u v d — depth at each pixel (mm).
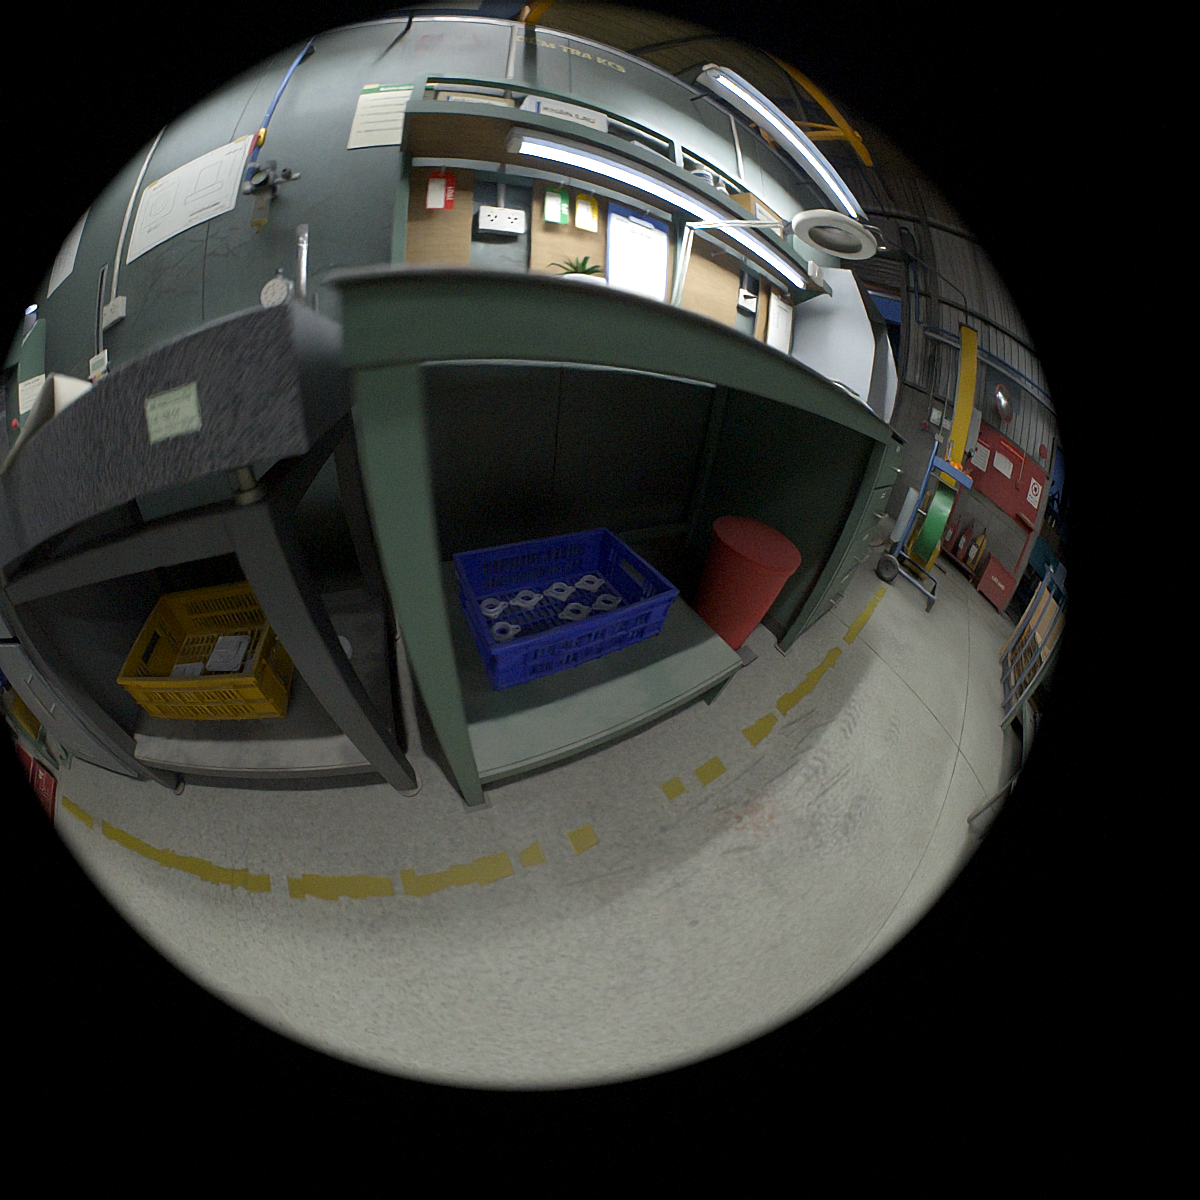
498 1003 161
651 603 662
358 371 145
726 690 820
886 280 1270
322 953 186
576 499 1142
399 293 128
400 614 236
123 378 85
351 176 388
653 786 600
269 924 194
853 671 781
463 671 680
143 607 552
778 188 585
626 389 980
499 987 199
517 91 291
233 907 183
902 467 2052
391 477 183
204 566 755
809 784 498
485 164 473
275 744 449
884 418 1059
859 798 388
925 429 1592
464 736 367
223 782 455
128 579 498
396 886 382
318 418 200
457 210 519
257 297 484
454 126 292
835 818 378
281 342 135
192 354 110
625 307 168
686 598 1196
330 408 237
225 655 570
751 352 215
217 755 381
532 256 643
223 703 421
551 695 635
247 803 438
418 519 203
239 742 425
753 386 235
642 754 677
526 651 581
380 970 193
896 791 328
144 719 353
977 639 602
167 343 96
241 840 349
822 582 763
